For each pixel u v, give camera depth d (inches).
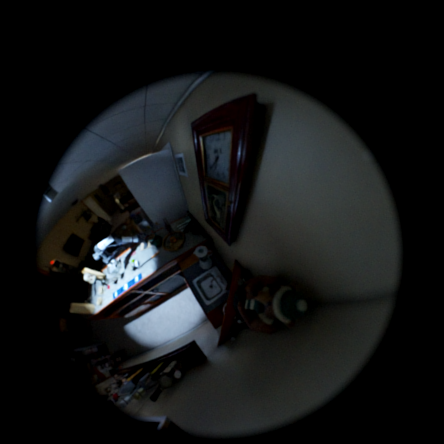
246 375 5.78
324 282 6.88
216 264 45.17
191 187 26.96
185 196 40.03
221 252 39.79
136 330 45.57
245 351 10.57
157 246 36.10
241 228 17.77
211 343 20.12
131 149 19.44
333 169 2.17
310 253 7.66
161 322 52.29
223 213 17.03
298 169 4.39
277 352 6.77
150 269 32.34
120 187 154.52
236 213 13.32
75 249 39.33
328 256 5.72
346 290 4.27
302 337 6.14
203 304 35.65
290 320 6.45
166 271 42.93
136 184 28.28
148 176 27.40
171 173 29.83
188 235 41.08
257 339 11.88
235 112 2.61
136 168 21.88
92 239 70.73
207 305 35.46
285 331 9.21
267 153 5.38
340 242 4.19
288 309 6.43
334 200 3.36
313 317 7.22
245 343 12.76
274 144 4.23
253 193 10.41
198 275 42.30
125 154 21.52
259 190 9.35
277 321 8.70
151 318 52.88
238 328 19.30
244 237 18.64
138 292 32.96
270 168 6.37
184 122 7.67
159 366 9.51
